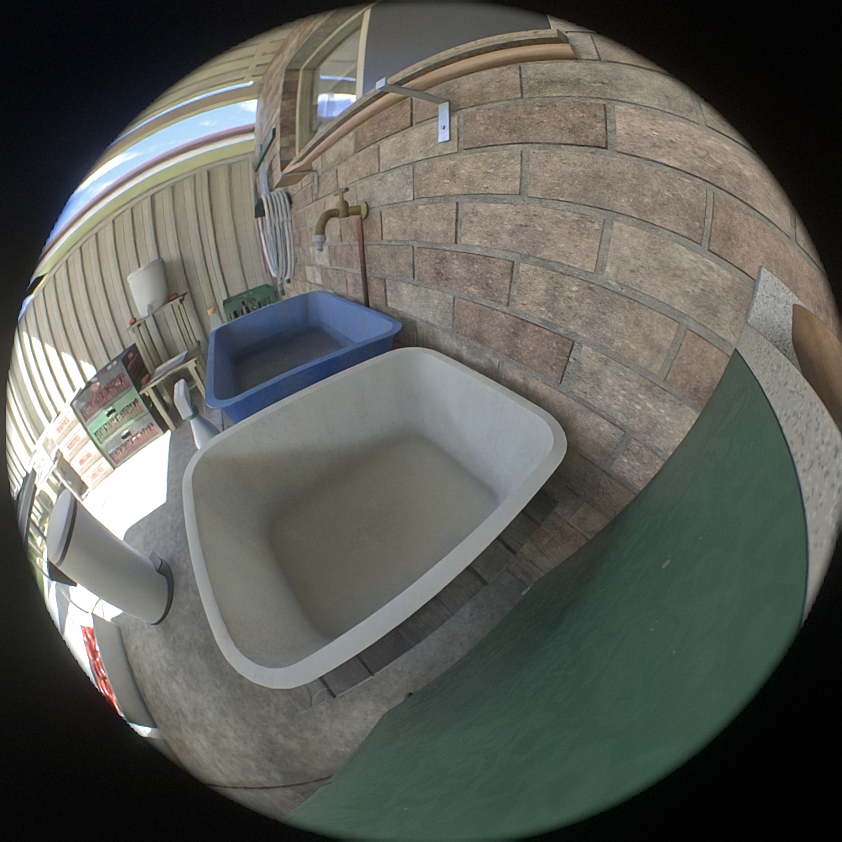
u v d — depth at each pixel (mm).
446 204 337
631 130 84
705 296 144
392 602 171
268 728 290
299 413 371
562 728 56
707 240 108
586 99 85
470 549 205
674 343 202
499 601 699
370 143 345
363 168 411
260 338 741
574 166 171
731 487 81
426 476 473
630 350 252
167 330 1278
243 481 340
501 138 201
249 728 260
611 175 148
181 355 1232
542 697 104
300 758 225
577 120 118
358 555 360
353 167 429
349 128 273
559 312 307
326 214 435
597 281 247
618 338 258
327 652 136
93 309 599
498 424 391
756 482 56
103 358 848
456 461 498
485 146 227
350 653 138
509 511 231
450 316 475
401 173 357
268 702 373
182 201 783
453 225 354
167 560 651
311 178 580
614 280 227
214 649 457
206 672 370
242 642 133
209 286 1374
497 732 90
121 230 481
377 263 564
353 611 295
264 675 109
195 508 215
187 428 1279
